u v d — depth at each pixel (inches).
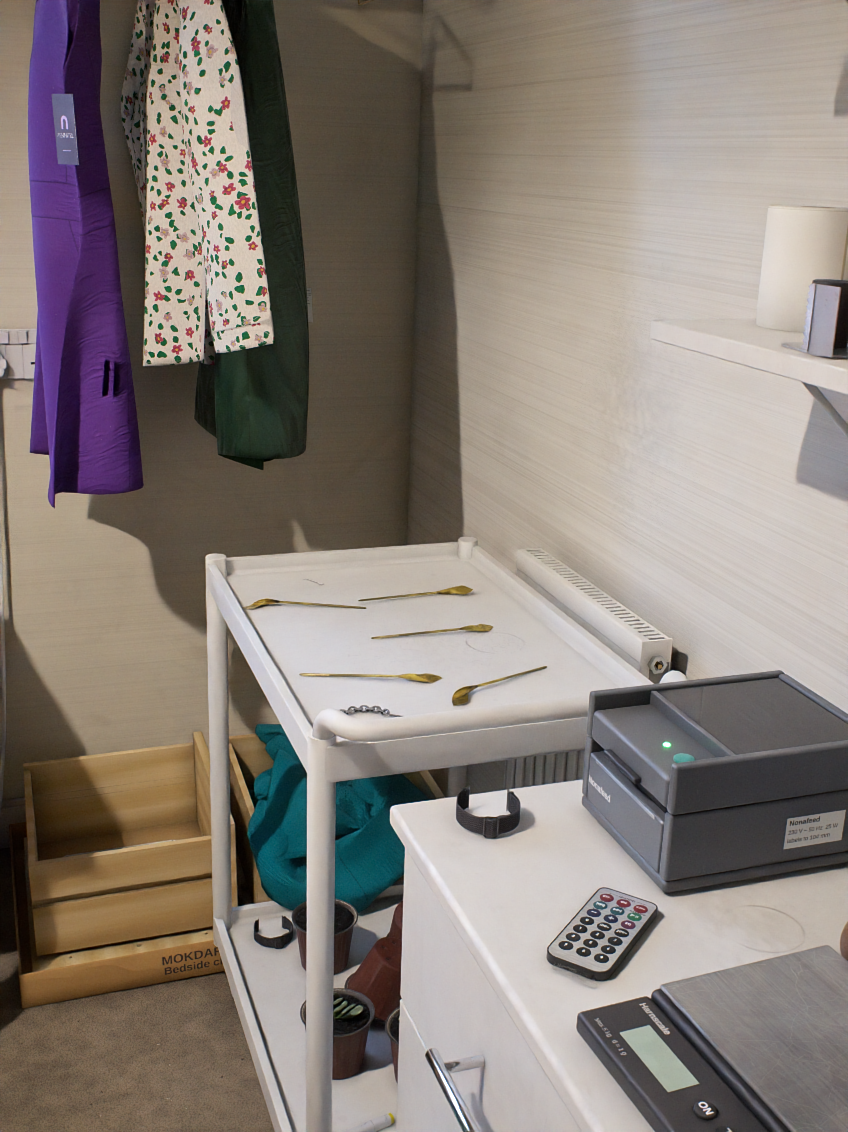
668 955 39.28
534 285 73.79
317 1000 53.07
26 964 82.28
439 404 90.74
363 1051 66.35
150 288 73.04
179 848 81.20
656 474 61.74
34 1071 73.01
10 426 87.72
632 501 64.26
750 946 39.87
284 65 86.51
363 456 96.78
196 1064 74.00
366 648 62.02
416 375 95.14
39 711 94.47
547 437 73.53
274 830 81.03
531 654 61.94
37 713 94.46
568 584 66.24
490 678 58.90
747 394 53.88
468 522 86.81
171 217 71.65
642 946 39.69
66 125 66.94
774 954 39.51
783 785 42.50
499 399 80.03
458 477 88.06
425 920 45.97
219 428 75.03
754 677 48.46
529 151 73.17
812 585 50.48
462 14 81.47
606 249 65.04
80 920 80.55
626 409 64.19
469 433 85.46
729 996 35.41
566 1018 36.23
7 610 91.45
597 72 64.65
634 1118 32.51
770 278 43.56
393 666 59.93
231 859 82.61
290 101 87.34
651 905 41.32
